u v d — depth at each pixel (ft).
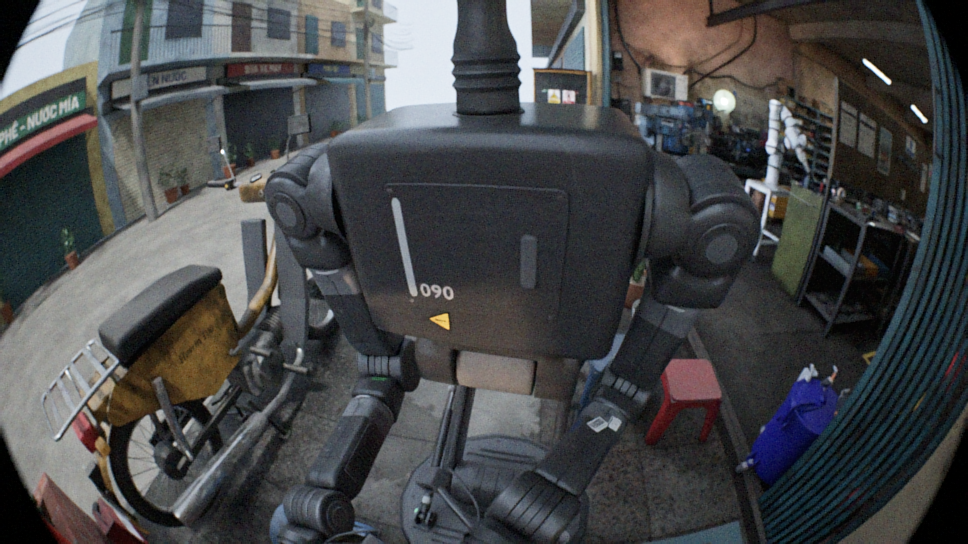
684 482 2.993
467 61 0.840
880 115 3.163
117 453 1.243
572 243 0.910
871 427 1.024
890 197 3.919
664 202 0.812
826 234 5.174
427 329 1.249
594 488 3.194
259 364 3.297
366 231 1.056
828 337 4.608
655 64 13.529
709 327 5.674
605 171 0.777
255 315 3.823
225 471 2.310
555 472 0.941
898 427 0.668
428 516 2.215
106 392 1.292
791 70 11.314
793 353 4.525
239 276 7.916
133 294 6.731
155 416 2.131
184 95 16.158
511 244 0.953
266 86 25.730
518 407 4.460
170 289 2.296
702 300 0.992
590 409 1.335
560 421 2.484
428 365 1.621
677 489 2.931
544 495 0.811
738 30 11.350
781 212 10.874
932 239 0.611
